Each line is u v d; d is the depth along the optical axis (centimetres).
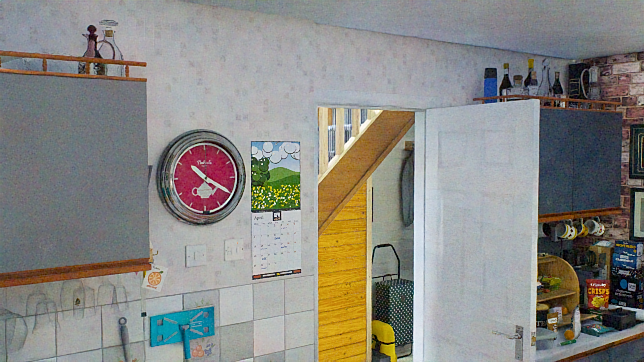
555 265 363.5
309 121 276.0
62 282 218.3
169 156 235.2
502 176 277.9
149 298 236.4
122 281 230.6
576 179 350.0
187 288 245.7
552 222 391.4
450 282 311.0
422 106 321.0
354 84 295.8
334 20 275.7
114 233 194.8
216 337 253.3
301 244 276.4
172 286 242.0
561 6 250.0
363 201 448.9
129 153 196.4
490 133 285.0
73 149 186.6
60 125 184.2
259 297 264.3
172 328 240.1
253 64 258.5
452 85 334.6
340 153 433.0
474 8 253.1
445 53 330.4
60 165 184.6
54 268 184.7
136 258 199.2
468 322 300.1
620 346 331.6
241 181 250.8
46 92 181.5
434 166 318.9
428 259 325.3
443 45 329.3
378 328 479.4
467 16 268.2
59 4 213.8
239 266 258.8
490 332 287.3
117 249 195.5
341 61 290.7
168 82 237.5
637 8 253.9
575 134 347.6
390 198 582.0
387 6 249.2
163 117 237.0
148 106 233.4
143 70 231.7
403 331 549.1
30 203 180.3
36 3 209.5
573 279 354.5
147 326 236.2
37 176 181.1
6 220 176.9
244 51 255.8
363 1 240.7
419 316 336.8
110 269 193.2
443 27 292.1
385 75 306.8
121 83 194.0
